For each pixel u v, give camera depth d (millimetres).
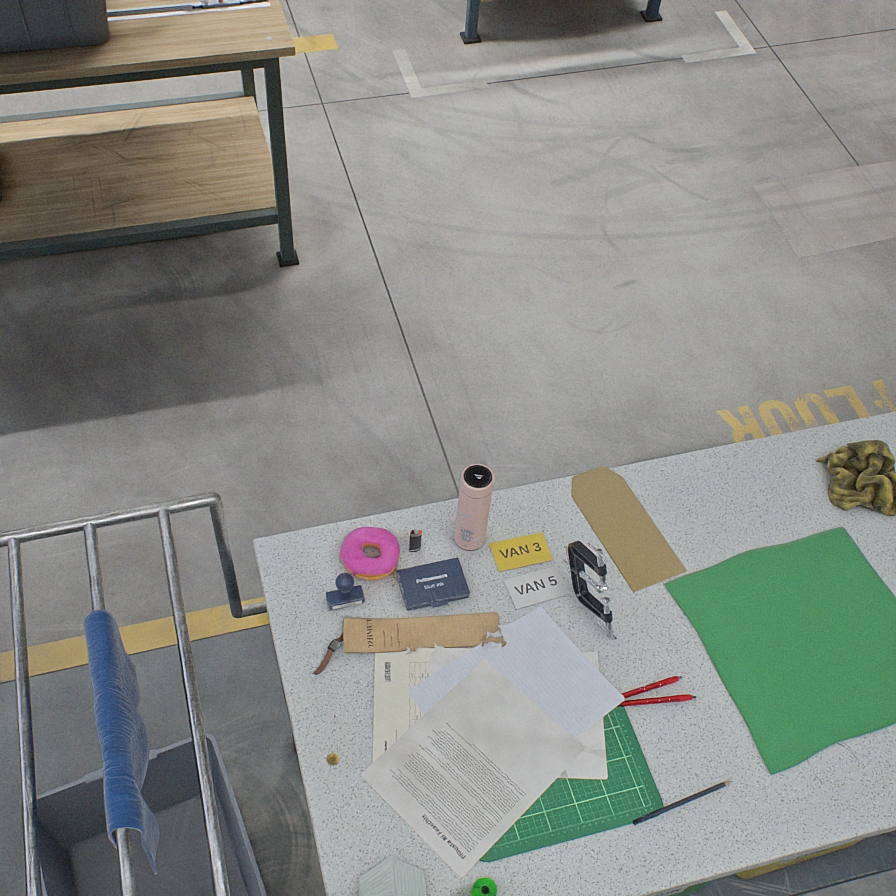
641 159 4034
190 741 2375
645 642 1882
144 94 4088
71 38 2880
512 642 1864
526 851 1661
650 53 4426
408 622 1872
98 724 1529
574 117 4159
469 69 4298
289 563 1934
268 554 1942
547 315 3545
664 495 2067
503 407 3308
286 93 4144
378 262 3643
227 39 2969
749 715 1809
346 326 3466
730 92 4301
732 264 3733
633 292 3628
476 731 1764
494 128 4094
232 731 2663
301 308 3501
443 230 3753
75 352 3338
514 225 3788
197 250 3627
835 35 4563
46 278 3512
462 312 3531
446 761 1733
